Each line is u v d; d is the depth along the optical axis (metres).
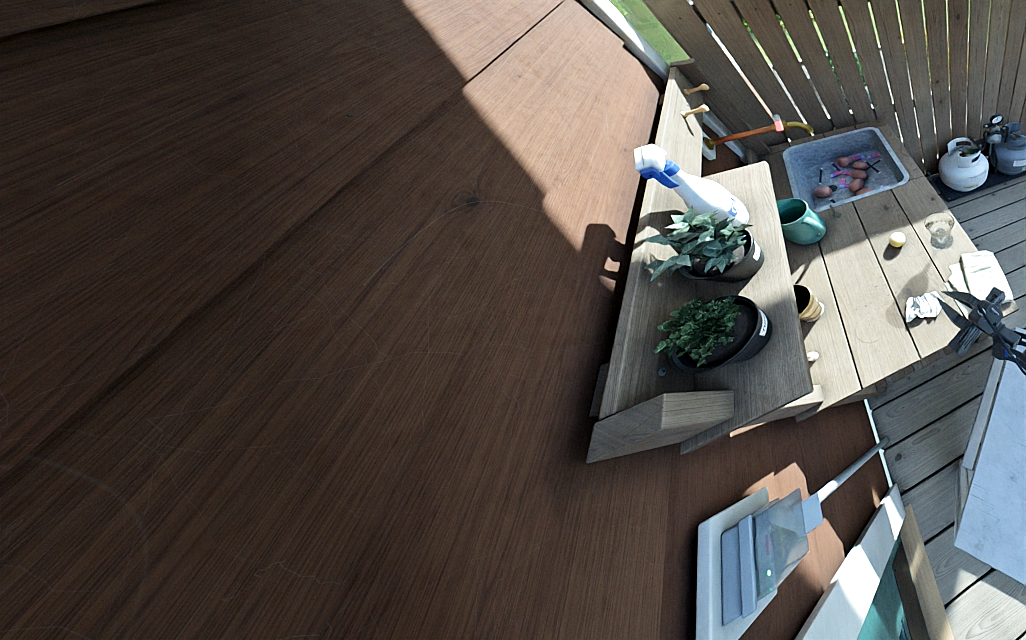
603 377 0.380
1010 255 1.799
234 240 0.213
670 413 0.342
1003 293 0.645
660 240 0.473
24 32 0.188
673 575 0.371
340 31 0.318
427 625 0.217
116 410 0.167
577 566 0.300
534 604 0.260
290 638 0.175
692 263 0.540
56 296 0.163
